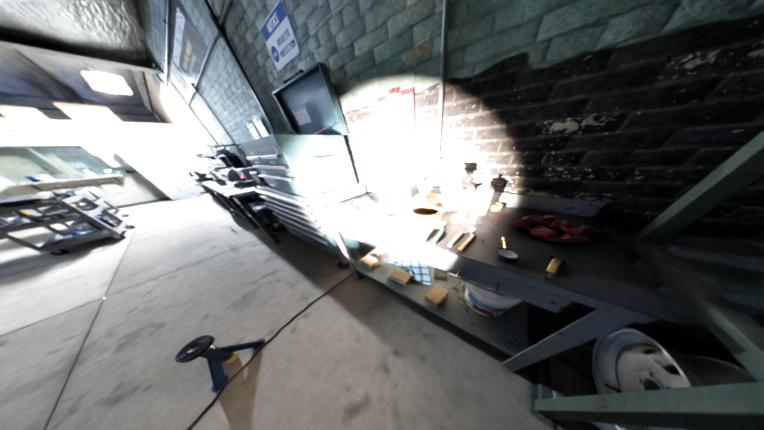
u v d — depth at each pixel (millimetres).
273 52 1041
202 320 1077
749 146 320
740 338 247
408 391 701
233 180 2268
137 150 3855
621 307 307
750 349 236
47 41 1925
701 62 367
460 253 467
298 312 1086
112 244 2228
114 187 3980
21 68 3235
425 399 676
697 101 395
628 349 642
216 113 2265
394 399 682
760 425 218
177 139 4490
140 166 3950
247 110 1711
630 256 506
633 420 351
